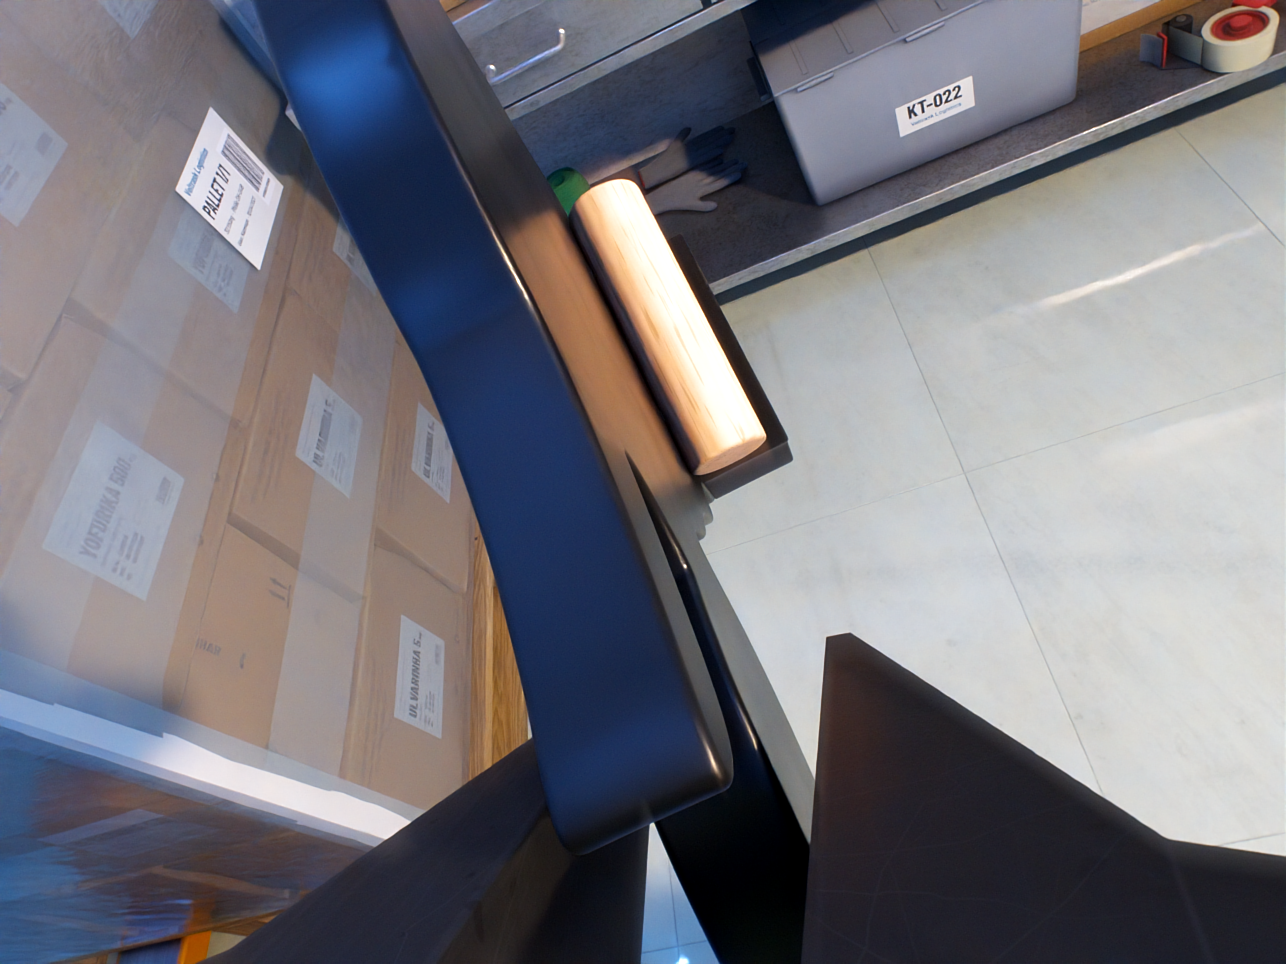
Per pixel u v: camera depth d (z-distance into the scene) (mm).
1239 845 979
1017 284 1542
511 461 60
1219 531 1173
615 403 82
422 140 62
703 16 1127
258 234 1219
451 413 62
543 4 1095
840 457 1494
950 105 1430
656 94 1831
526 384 62
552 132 1876
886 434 1481
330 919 53
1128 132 1631
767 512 1494
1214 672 1084
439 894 52
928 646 1250
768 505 1501
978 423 1419
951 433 1430
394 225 63
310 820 979
